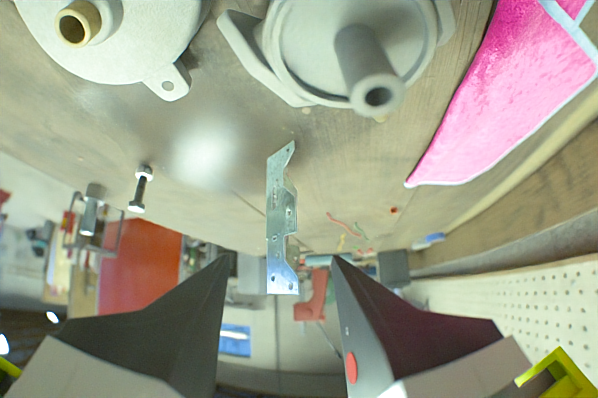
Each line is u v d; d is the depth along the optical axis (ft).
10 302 12.114
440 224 1.493
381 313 0.168
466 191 0.881
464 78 0.302
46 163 0.495
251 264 6.250
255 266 5.952
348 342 0.201
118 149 0.518
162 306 0.165
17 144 0.352
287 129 0.512
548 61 0.183
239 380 13.156
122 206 0.954
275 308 14.391
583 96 0.214
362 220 1.277
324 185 0.815
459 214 1.257
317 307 3.507
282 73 0.192
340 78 0.210
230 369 13.639
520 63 0.217
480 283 1.293
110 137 0.462
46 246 15.517
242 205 0.992
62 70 0.229
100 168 0.597
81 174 0.613
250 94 0.402
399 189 0.857
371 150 0.597
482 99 0.330
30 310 14.773
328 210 1.086
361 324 0.172
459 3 0.178
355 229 1.484
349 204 1.013
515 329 0.764
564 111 0.286
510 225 0.881
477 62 0.251
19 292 13.858
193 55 0.300
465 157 0.572
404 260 2.590
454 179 0.743
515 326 0.771
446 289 1.987
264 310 14.670
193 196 0.875
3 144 0.323
